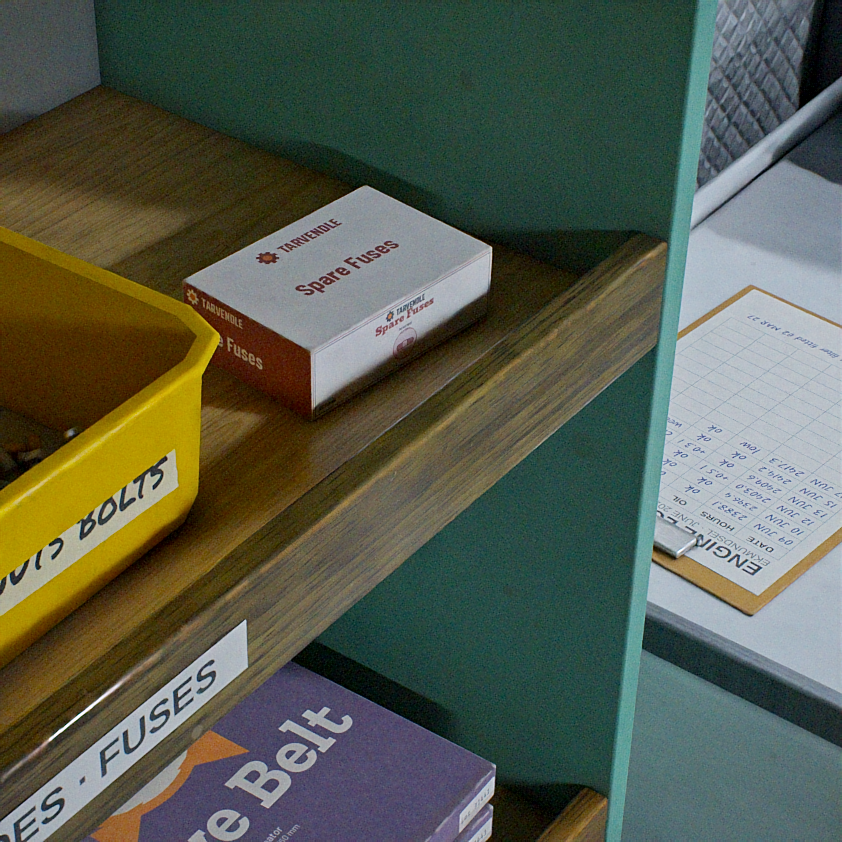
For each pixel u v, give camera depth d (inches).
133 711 26.46
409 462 30.09
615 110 34.23
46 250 30.77
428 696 44.88
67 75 40.85
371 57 36.97
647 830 53.70
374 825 40.32
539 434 33.40
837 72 78.46
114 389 31.01
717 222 67.04
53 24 40.01
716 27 70.18
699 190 68.86
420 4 35.70
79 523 27.93
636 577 39.36
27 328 31.54
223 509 30.93
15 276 31.17
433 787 41.15
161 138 40.02
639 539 38.76
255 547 28.11
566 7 33.85
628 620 39.93
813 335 61.63
